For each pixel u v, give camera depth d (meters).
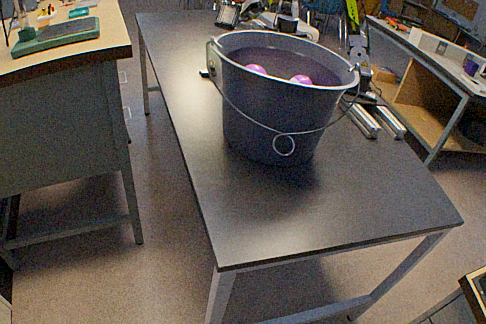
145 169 1.661
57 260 1.370
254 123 0.581
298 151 0.624
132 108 1.989
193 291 1.301
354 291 1.301
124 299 1.280
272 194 0.619
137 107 1.994
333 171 0.665
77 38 0.646
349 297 1.286
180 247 1.408
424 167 0.707
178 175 1.637
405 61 3.119
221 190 0.621
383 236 0.573
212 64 0.861
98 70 0.722
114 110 0.809
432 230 0.601
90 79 0.739
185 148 0.688
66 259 1.373
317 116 0.534
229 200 0.608
